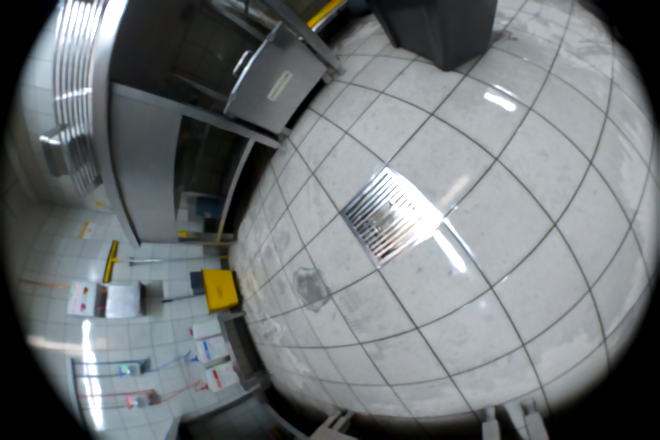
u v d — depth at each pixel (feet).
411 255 0.903
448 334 0.560
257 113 1.652
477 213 0.639
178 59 1.066
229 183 2.308
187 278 2.831
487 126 0.585
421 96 0.939
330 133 1.619
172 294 2.147
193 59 1.272
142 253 2.005
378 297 0.992
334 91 1.710
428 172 0.900
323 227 1.487
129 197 0.933
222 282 2.945
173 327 1.574
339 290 1.250
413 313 0.781
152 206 1.322
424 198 0.904
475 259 0.599
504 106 0.464
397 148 1.079
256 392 1.478
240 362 2.079
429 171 0.895
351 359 0.970
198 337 1.614
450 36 0.416
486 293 0.487
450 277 0.686
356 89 1.450
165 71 0.964
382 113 1.197
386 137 1.153
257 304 2.430
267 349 2.110
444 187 0.813
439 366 0.487
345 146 1.444
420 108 0.955
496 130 0.539
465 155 0.715
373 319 0.967
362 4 1.265
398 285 0.915
